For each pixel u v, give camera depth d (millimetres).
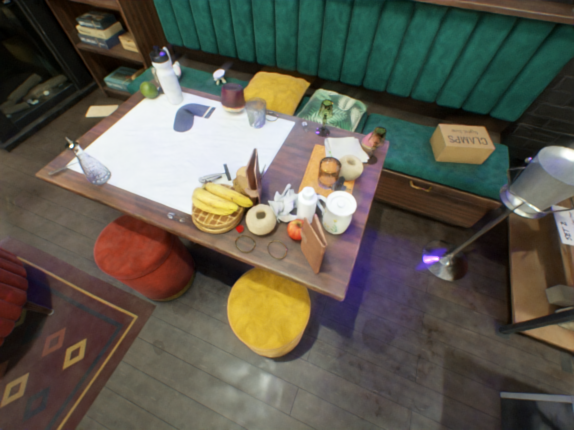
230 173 970
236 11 1611
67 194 1855
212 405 1203
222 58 1997
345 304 1450
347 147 1026
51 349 1321
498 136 1638
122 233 1175
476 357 1312
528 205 999
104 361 1293
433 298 1469
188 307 1438
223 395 1224
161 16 1833
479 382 1255
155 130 1097
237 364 1292
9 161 2026
